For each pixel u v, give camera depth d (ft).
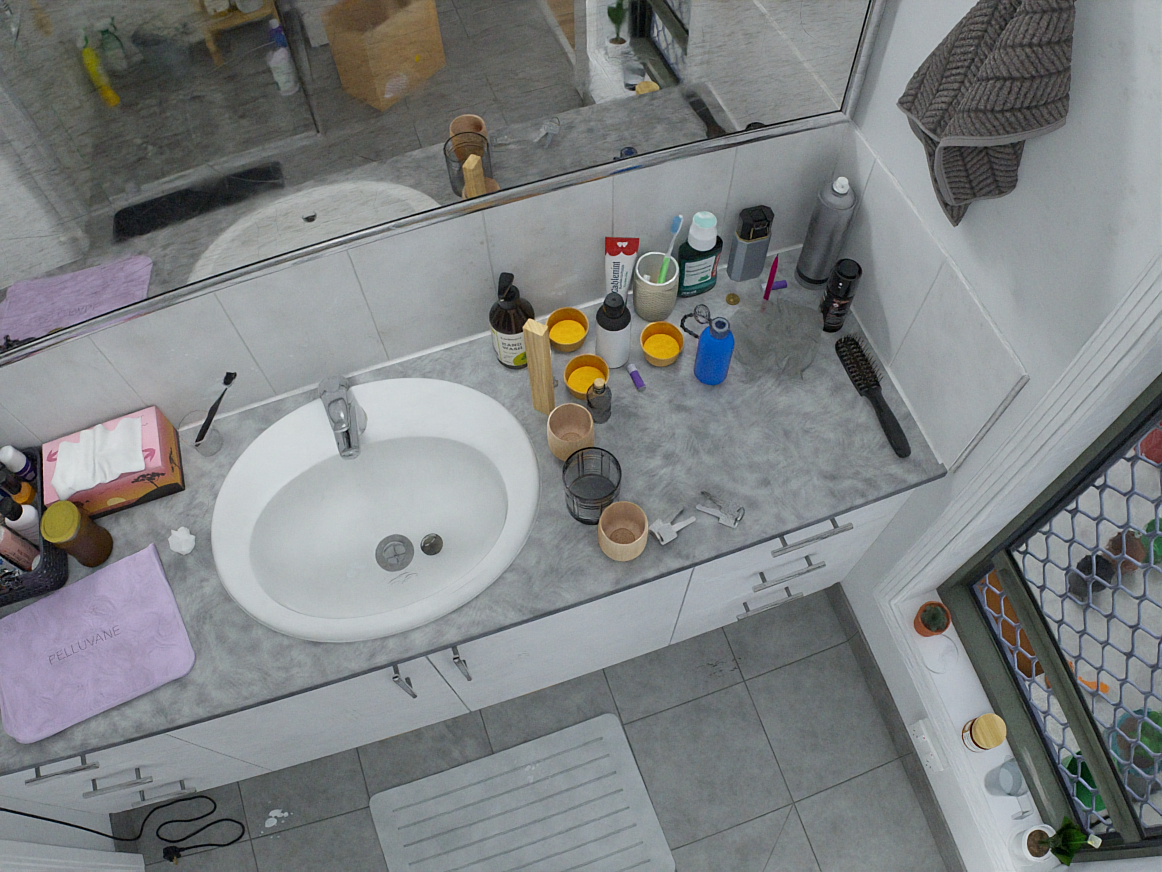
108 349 3.862
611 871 5.737
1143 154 2.462
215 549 4.216
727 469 4.408
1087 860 4.332
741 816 5.912
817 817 5.882
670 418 4.553
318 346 4.429
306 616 4.057
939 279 3.903
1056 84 2.560
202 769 5.119
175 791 5.467
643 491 4.364
